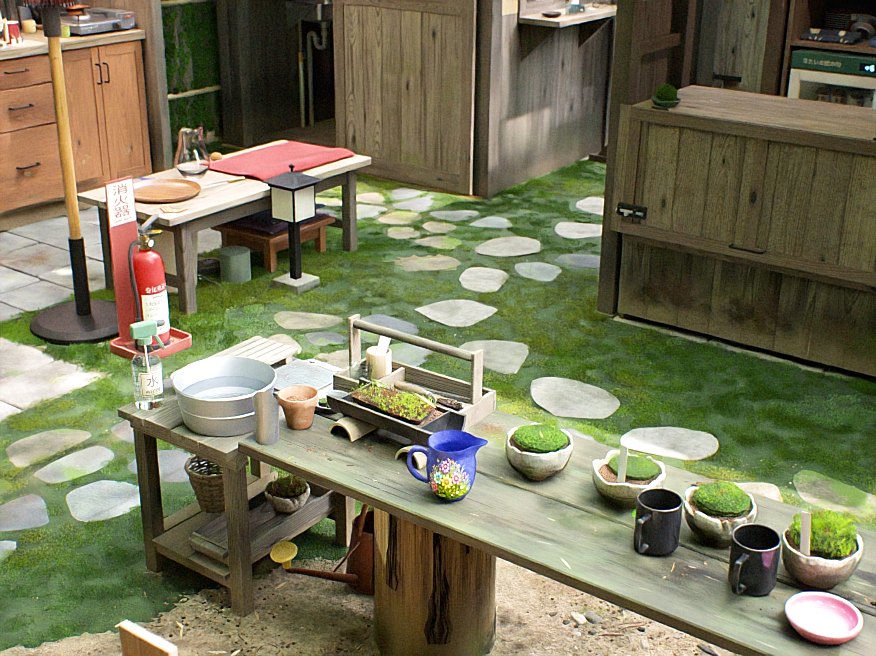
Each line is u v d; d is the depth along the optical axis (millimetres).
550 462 2385
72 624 2774
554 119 6578
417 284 4932
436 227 5678
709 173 4172
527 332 4460
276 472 3243
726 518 2180
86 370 4108
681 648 2724
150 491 2887
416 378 2826
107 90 5779
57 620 2787
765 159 4025
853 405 3902
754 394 3972
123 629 1342
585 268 5152
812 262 4024
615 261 4531
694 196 4230
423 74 6129
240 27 6882
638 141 4290
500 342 4356
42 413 3780
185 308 4571
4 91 5321
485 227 5689
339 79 6468
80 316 4438
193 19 6877
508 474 2448
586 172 6648
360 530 2855
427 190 6298
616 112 4335
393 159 6421
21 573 2959
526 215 5880
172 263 4738
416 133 6273
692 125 4149
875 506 3309
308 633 2756
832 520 2111
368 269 5109
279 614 2822
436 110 6149
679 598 2052
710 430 3721
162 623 2784
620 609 2860
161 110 5985
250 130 7144
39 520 3194
